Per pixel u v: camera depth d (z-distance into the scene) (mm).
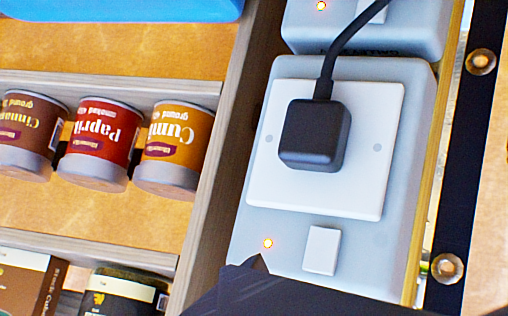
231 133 538
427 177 480
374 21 469
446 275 595
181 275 506
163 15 574
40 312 588
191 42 772
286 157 430
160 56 782
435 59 483
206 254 521
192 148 567
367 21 452
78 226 750
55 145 653
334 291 65
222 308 76
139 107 615
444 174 621
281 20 597
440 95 491
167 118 571
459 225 603
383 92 445
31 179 662
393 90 442
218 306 78
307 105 433
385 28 469
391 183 434
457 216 605
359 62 468
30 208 781
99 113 605
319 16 491
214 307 79
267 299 72
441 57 487
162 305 550
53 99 646
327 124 424
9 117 634
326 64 446
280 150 431
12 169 637
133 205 733
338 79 470
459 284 588
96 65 812
